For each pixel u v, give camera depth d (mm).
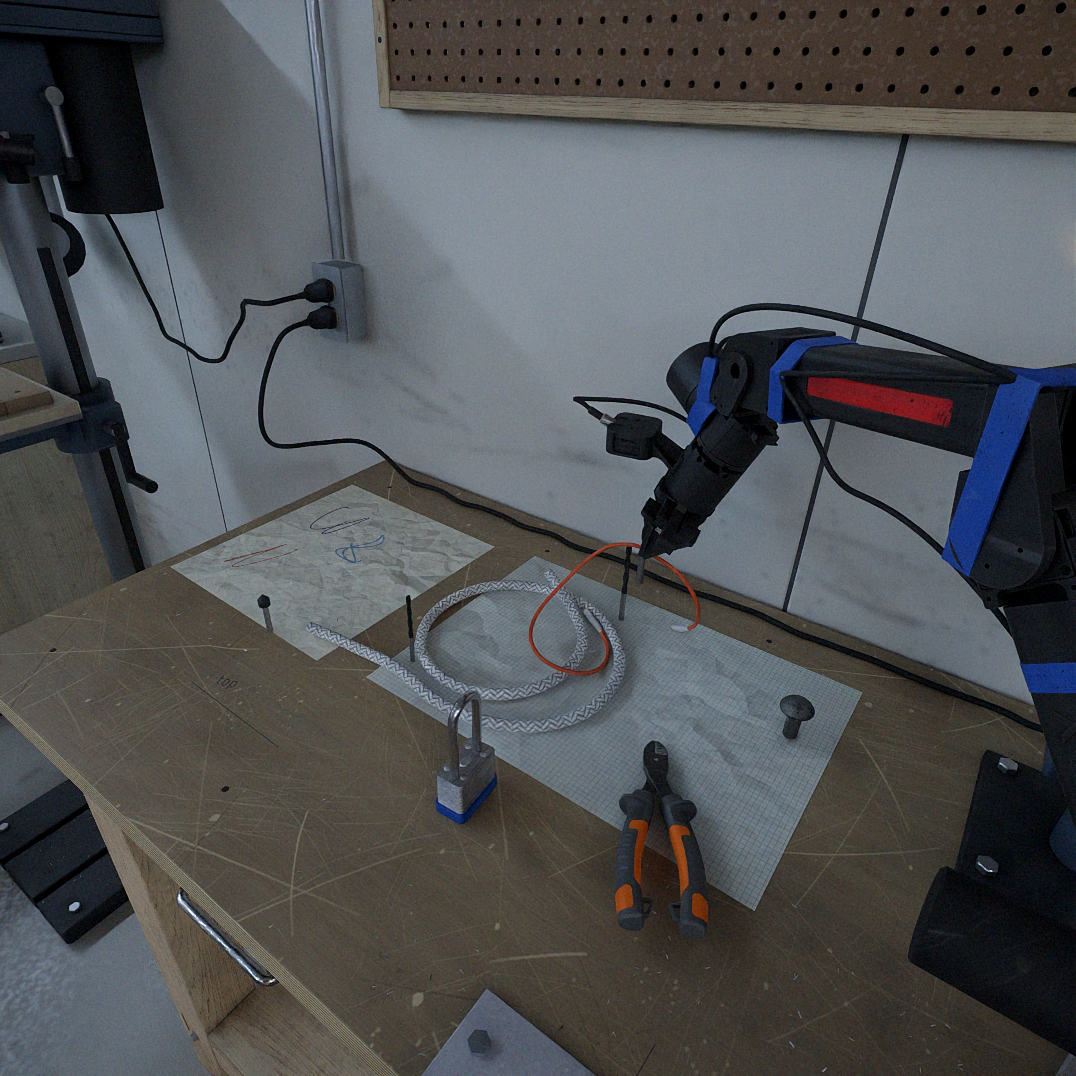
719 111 675
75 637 797
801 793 644
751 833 607
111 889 1448
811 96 631
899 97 595
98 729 685
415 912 541
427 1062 458
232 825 600
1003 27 542
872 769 670
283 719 702
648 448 697
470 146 879
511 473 1061
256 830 597
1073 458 435
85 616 829
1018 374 377
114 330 1584
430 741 684
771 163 694
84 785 647
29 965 1368
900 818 625
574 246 852
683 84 687
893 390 476
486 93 807
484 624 836
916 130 594
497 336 973
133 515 1376
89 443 1234
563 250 862
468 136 875
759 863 583
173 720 697
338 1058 1075
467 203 915
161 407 1602
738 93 663
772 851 593
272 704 719
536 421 993
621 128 764
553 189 838
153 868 907
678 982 503
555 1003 490
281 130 1050
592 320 878
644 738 694
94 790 631
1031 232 601
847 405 512
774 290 740
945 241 638
